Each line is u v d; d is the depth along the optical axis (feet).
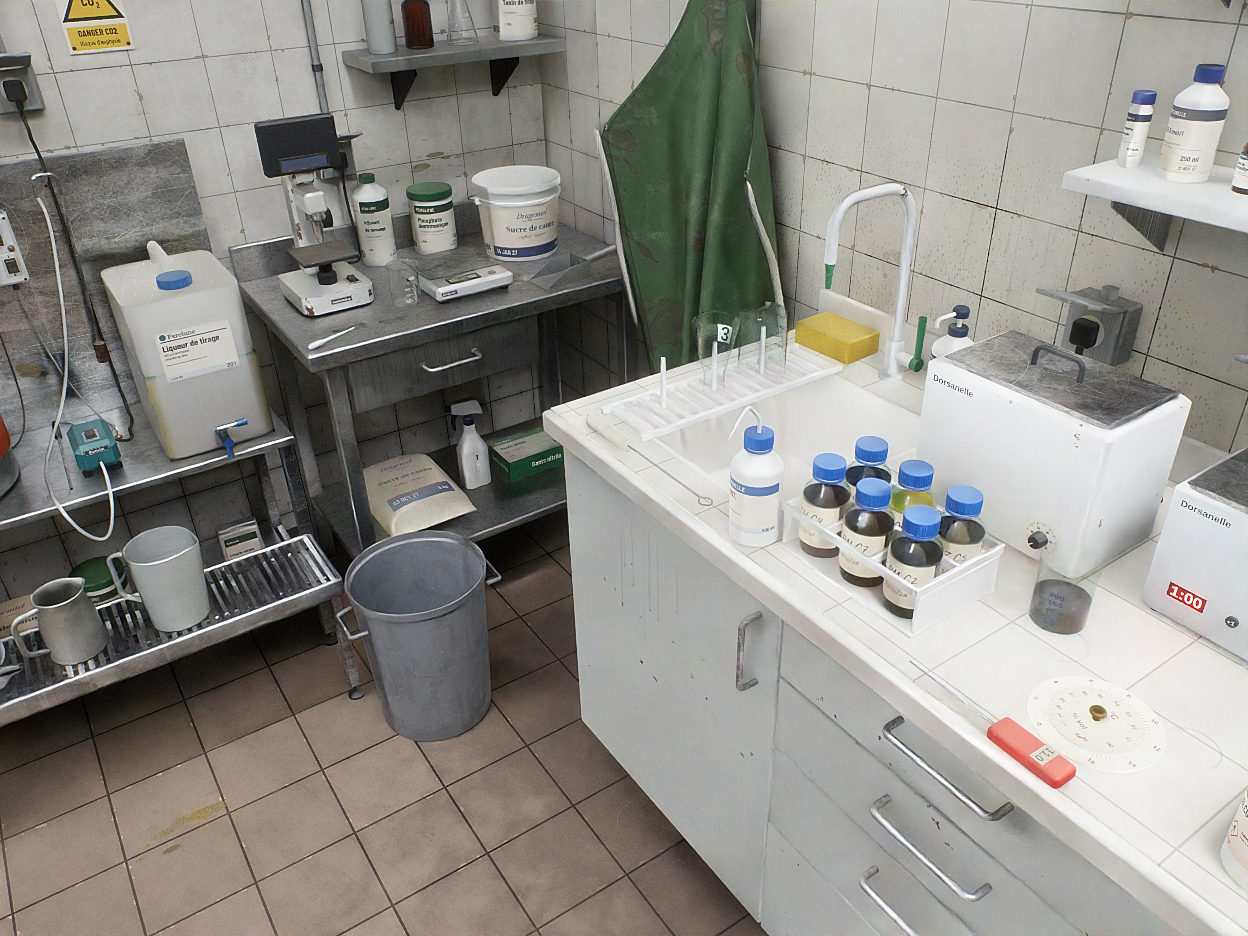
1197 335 4.570
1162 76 4.344
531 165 9.128
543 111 8.956
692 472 5.018
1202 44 4.168
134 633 6.930
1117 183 4.036
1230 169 4.185
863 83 5.760
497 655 8.187
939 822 3.928
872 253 6.115
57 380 7.452
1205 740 3.410
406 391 7.287
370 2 7.725
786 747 4.743
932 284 5.793
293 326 7.137
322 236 7.272
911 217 5.382
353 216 8.371
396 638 6.768
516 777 7.068
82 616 6.407
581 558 6.113
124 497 8.269
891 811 4.180
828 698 4.313
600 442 5.306
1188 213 3.825
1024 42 4.839
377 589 7.449
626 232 7.443
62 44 6.712
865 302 6.297
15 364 7.243
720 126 6.483
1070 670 3.722
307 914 6.161
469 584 7.557
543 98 8.884
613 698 6.382
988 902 3.825
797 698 4.525
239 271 7.902
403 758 7.245
